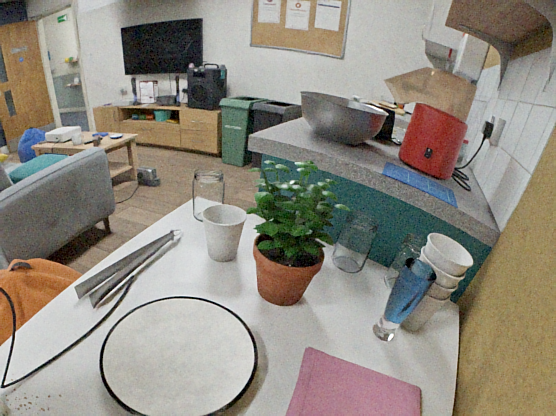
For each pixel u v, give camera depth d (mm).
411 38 1205
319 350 449
